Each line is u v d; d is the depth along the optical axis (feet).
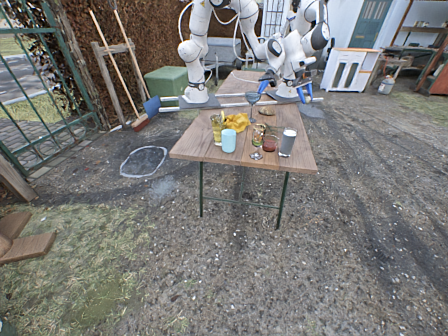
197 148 3.086
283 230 4.716
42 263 3.915
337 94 14.107
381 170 6.812
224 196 5.566
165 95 10.198
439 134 9.286
